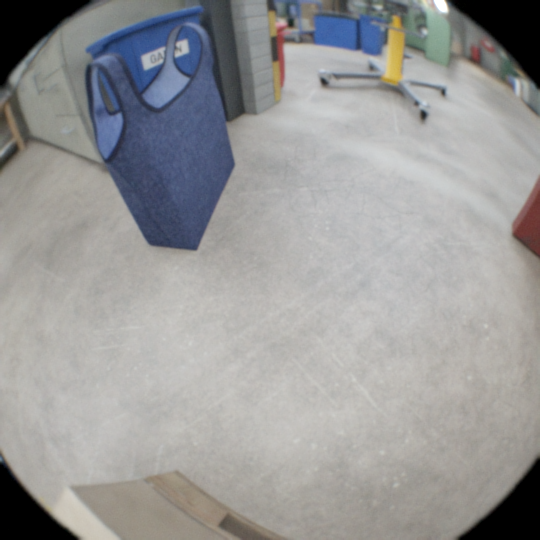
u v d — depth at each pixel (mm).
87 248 793
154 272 717
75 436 469
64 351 598
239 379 555
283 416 507
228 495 415
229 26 762
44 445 434
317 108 1183
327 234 743
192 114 597
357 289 649
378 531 326
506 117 1453
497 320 557
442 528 270
